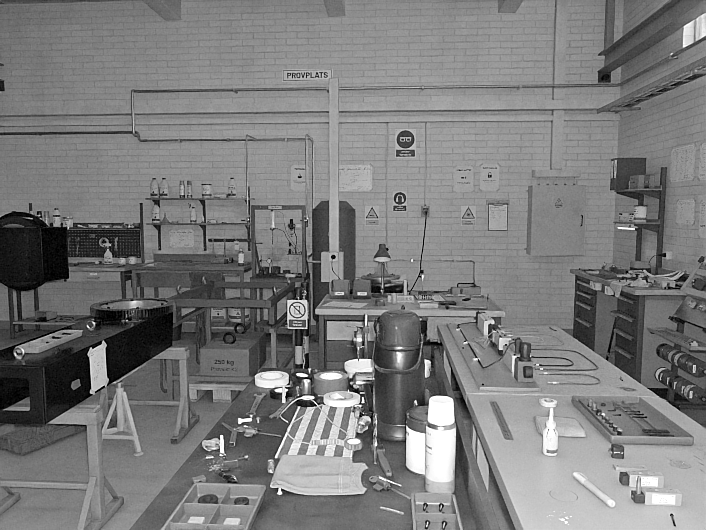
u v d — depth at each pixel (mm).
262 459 1383
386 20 6563
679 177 5117
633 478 1285
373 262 6846
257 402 1778
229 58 6723
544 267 6717
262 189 6849
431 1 6509
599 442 1534
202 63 6750
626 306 4699
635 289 4403
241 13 6663
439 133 6647
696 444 1519
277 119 6687
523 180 6636
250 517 1065
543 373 2174
